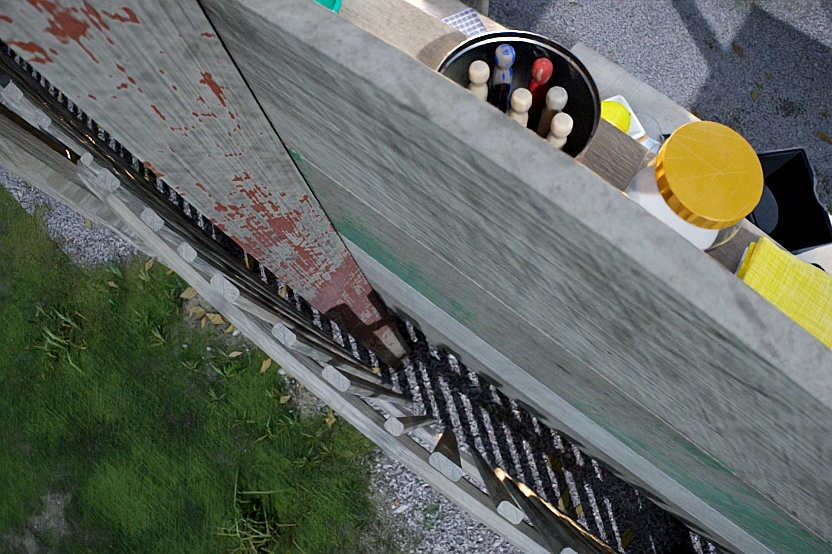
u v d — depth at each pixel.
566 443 1.631
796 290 0.392
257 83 0.313
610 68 1.003
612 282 0.217
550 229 0.215
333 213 0.525
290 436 1.670
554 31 2.000
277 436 1.671
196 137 0.312
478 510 0.717
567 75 0.411
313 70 0.236
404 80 0.207
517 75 0.449
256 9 0.220
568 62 0.397
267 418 1.686
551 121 0.402
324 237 0.581
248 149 0.366
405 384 1.698
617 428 0.487
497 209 0.235
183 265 0.826
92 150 0.816
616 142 0.483
